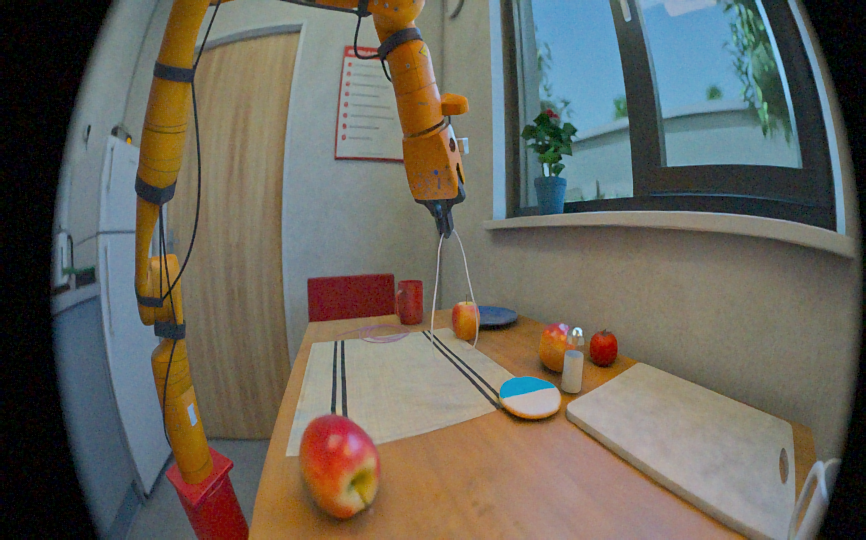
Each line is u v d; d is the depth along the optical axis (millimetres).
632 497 185
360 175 1351
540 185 773
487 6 965
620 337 551
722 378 298
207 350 1033
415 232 1530
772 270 194
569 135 749
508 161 1069
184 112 172
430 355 552
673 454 202
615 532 157
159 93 116
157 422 627
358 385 415
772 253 192
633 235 508
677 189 442
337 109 1242
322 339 608
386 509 203
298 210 1214
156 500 402
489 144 1053
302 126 1164
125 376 399
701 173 375
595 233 613
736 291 276
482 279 1161
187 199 893
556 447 280
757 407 197
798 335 128
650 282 472
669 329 426
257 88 1034
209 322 1037
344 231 1344
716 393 270
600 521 173
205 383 1026
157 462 531
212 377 1053
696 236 359
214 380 1061
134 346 513
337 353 533
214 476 279
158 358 207
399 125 1404
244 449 1097
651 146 493
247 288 1154
